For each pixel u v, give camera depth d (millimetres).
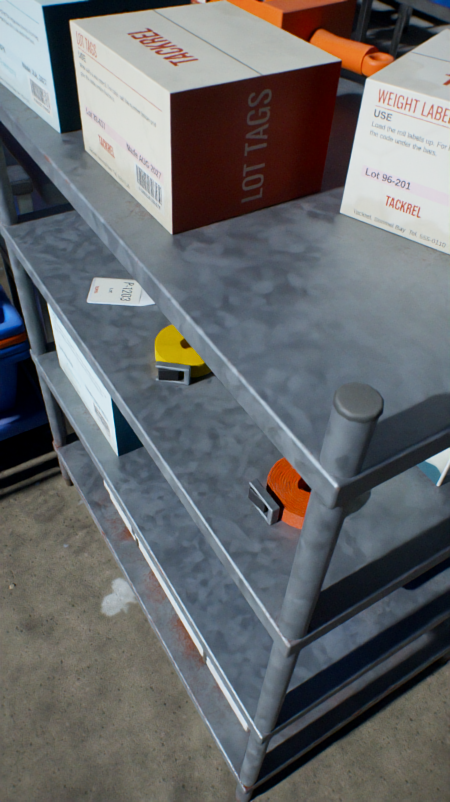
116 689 1405
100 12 736
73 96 779
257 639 982
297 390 505
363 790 1292
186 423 852
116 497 1164
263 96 603
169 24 675
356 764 1324
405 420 488
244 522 748
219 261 624
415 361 536
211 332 550
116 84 630
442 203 622
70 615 1516
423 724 1384
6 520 1687
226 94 580
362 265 630
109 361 928
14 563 1602
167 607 1350
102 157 733
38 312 1335
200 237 652
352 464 436
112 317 997
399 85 585
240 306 577
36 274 1065
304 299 588
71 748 1319
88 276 1068
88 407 1283
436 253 651
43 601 1537
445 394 510
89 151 761
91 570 1599
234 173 644
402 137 607
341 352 539
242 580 701
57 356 1399
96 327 979
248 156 640
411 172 622
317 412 490
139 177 666
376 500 779
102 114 687
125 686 1410
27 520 1690
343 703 1233
